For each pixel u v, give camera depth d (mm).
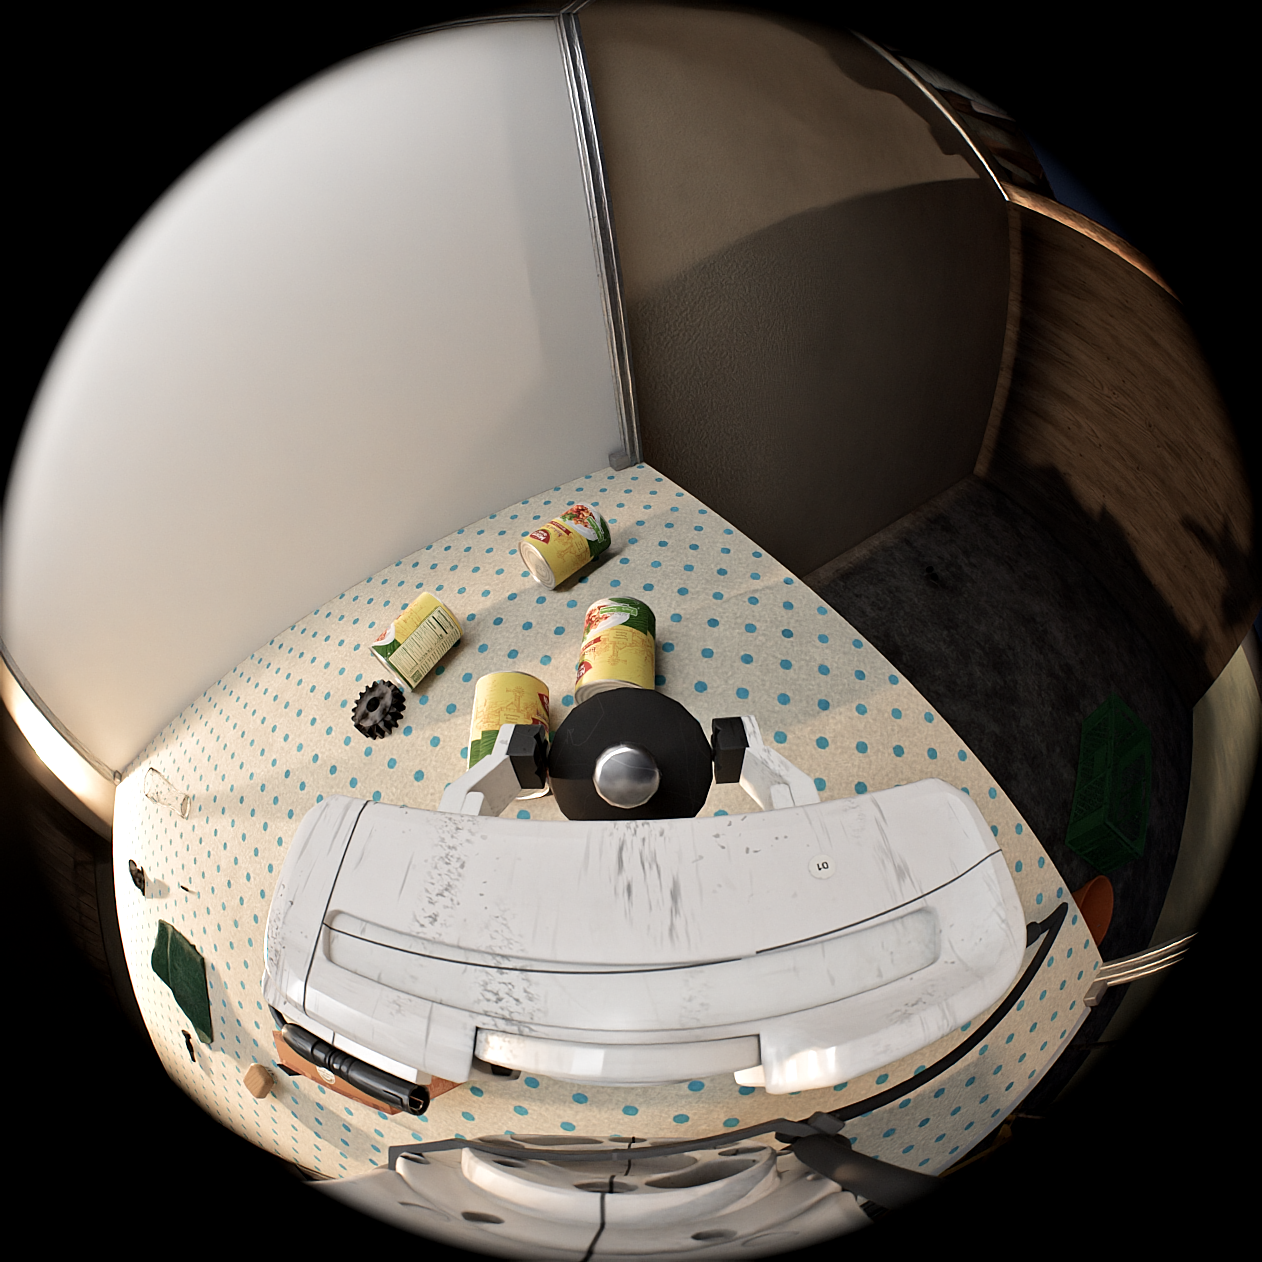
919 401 1217
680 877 79
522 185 303
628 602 418
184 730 446
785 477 1122
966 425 1600
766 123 282
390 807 96
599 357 587
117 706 320
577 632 498
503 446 620
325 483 484
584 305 507
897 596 1464
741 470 1016
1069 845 634
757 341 755
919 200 476
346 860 78
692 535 592
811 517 1332
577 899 75
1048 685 1061
